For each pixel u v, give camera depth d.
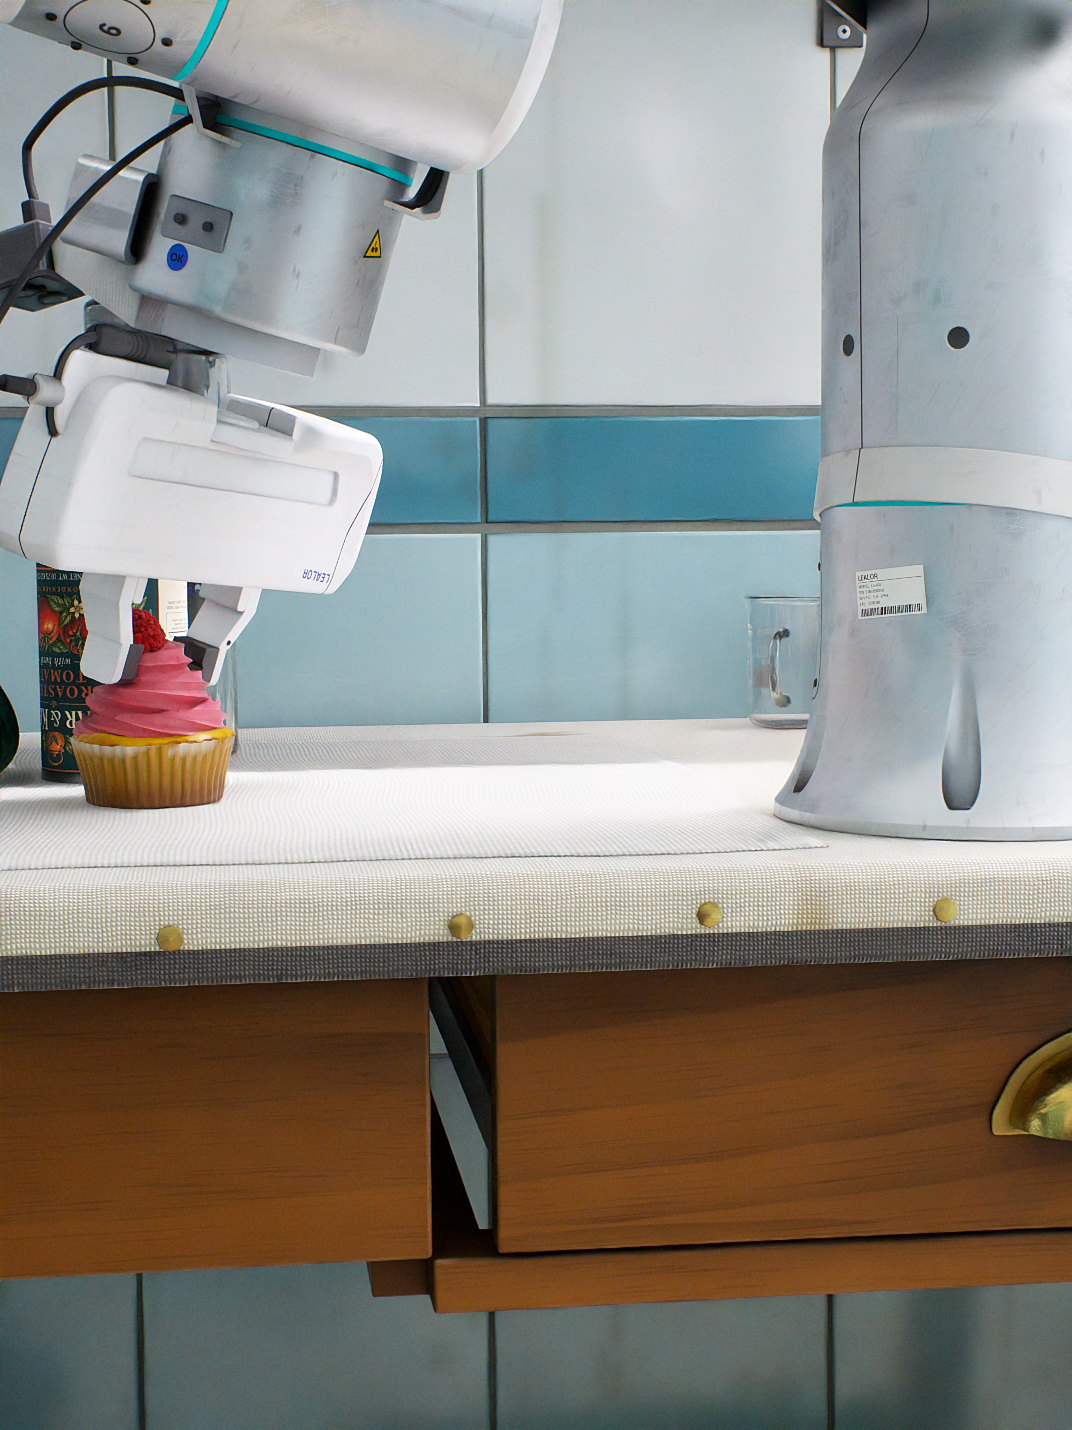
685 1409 1.404
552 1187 0.818
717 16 1.337
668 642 1.364
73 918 0.753
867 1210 0.834
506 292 1.335
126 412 0.877
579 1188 0.819
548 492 1.347
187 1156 0.805
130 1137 0.802
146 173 0.917
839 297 0.878
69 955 0.755
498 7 0.810
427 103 0.822
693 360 1.352
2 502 0.880
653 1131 0.821
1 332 1.301
